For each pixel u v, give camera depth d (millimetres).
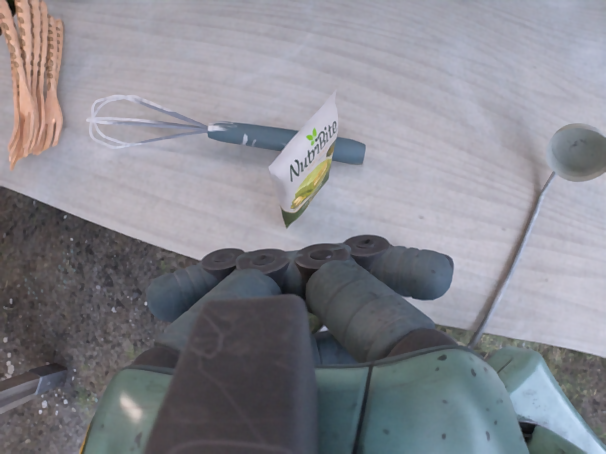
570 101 455
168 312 102
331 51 466
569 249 396
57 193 421
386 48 469
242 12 489
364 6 491
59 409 1017
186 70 462
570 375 1032
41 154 437
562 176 393
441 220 408
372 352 71
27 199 1217
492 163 426
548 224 405
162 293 102
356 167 424
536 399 258
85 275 1143
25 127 399
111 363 1068
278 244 403
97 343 1084
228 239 405
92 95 458
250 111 443
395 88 451
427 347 64
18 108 412
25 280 1134
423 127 437
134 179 423
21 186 425
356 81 454
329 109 249
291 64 461
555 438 225
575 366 1039
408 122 439
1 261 1153
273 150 430
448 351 54
